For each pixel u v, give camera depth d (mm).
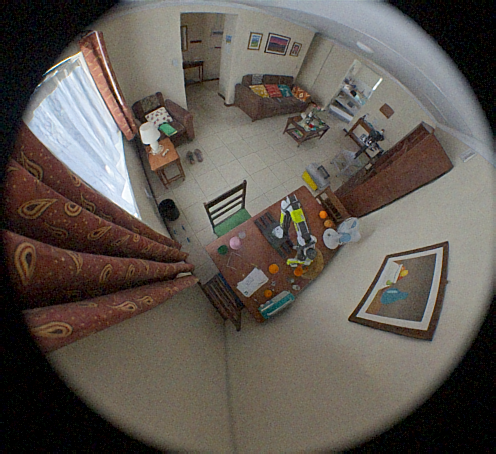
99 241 230
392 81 1634
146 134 1204
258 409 259
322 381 283
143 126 1215
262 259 1136
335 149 3114
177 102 2083
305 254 780
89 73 405
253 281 1060
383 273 572
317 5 340
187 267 831
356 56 1848
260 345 714
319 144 3017
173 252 738
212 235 1860
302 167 2599
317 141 3046
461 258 195
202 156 2254
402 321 273
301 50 2063
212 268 1718
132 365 188
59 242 136
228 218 1504
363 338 351
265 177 2337
